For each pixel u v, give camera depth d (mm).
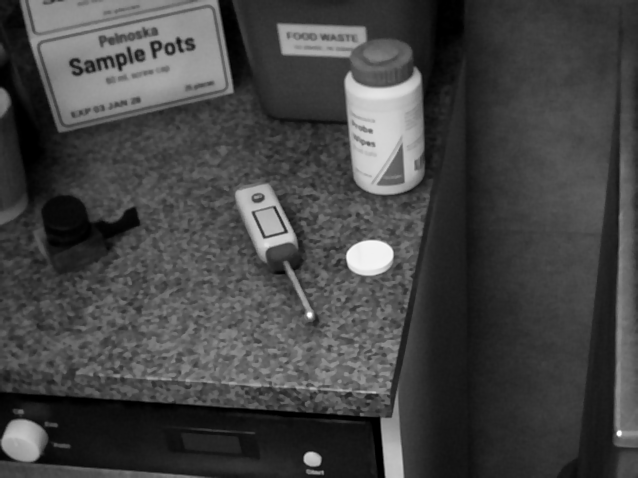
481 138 1418
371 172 1063
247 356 940
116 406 1004
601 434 1034
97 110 1202
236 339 955
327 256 1025
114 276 1028
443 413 1377
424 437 1180
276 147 1156
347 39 1092
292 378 917
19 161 1078
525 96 1364
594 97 1350
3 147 1043
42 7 1172
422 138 1061
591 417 1293
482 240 1538
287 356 936
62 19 1150
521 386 1736
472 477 1919
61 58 1150
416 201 1073
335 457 1007
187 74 1205
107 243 1063
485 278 1587
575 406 1750
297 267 1017
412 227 1046
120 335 970
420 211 1062
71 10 1162
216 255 1038
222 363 936
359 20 1073
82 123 1207
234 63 1283
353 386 906
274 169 1128
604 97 1348
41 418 1033
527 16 1287
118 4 1164
